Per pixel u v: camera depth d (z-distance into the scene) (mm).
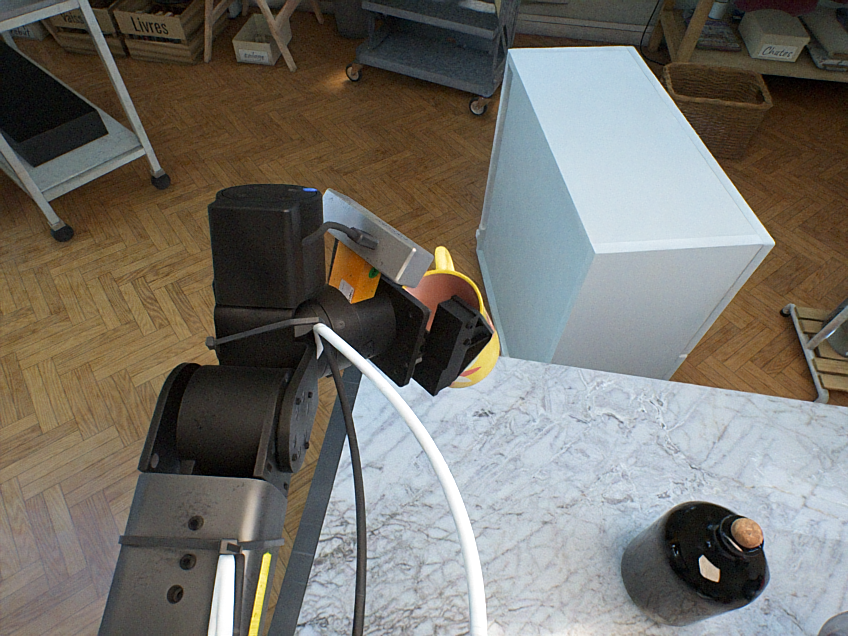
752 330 1828
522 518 699
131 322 1763
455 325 371
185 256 1951
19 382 1614
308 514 696
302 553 667
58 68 2715
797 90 2816
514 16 2479
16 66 2110
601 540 686
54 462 1467
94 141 1994
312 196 306
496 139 1604
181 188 2180
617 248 967
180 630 209
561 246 1172
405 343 381
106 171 1945
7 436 1508
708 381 1697
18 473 1445
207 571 218
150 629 209
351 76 2707
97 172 1921
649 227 1004
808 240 2112
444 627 621
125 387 1615
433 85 2729
